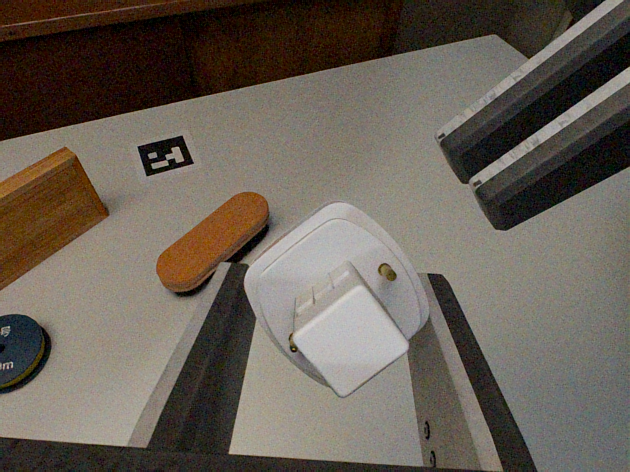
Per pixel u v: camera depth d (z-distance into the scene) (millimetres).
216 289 96
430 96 687
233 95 661
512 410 386
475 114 102
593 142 86
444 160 593
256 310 89
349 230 82
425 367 91
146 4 653
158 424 62
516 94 97
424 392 91
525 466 58
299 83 690
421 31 1429
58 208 439
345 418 375
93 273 452
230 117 627
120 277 451
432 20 1413
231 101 651
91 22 638
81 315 422
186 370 72
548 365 415
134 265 461
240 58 830
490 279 474
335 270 81
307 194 539
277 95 667
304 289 83
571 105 103
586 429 379
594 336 437
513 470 58
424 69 736
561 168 90
